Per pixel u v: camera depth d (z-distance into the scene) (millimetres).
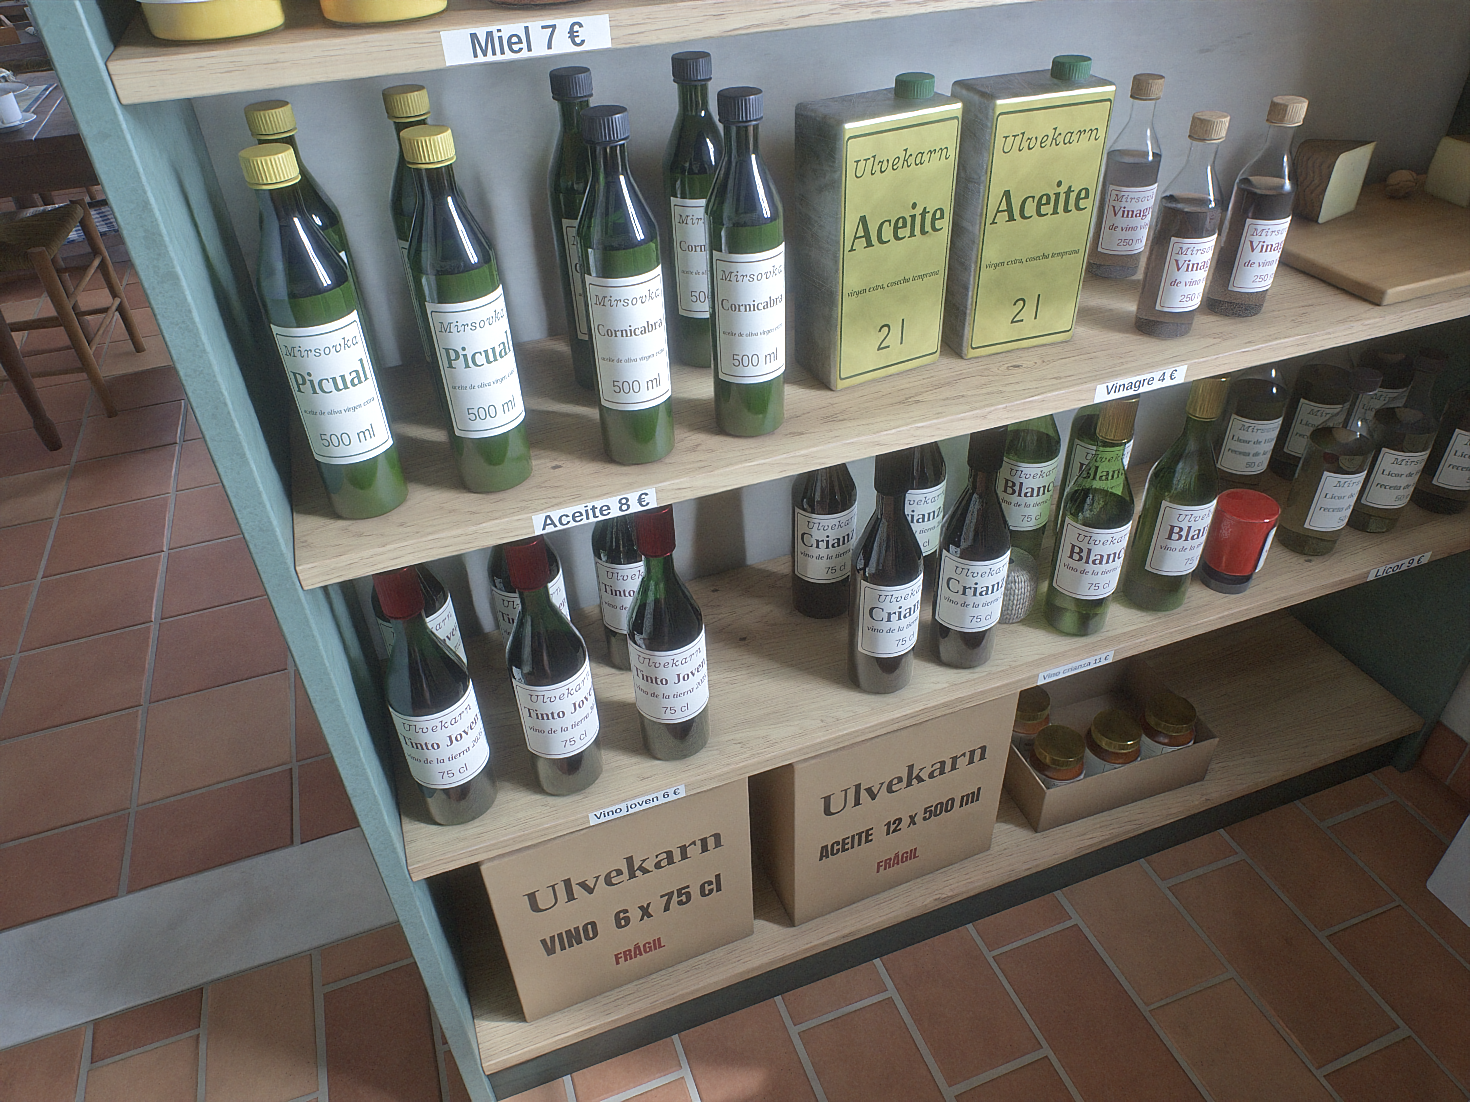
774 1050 1313
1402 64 1234
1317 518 1250
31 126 2295
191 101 825
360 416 740
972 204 888
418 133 668
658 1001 1246
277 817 1646
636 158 975
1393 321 1017
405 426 906
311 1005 1387
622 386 792
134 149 563
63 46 526
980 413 893
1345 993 1346
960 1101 1255
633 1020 1250
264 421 781
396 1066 1315
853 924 1320
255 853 1592
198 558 2225
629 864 1133
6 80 2710
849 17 662
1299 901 1457
